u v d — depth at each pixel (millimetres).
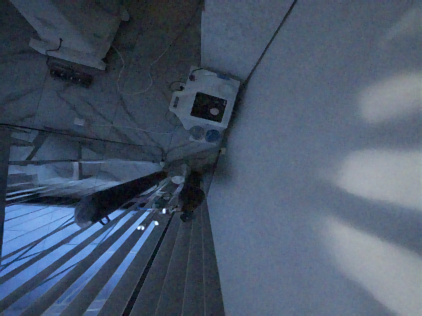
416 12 129
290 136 265
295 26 392
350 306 115
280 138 299
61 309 992
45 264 979
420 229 93
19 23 846
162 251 440
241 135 636
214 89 762
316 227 164
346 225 135
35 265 964
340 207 144
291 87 315
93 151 1001
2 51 838
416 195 99
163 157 1128
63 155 958
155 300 280
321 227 158
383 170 120
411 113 113
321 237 155
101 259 1068
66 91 932
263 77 558
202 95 746
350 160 148
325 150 182
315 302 142
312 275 152
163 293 315
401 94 123
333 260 137
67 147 960
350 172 145
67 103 939
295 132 254
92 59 879
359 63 170
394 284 97
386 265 103
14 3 655
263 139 384
